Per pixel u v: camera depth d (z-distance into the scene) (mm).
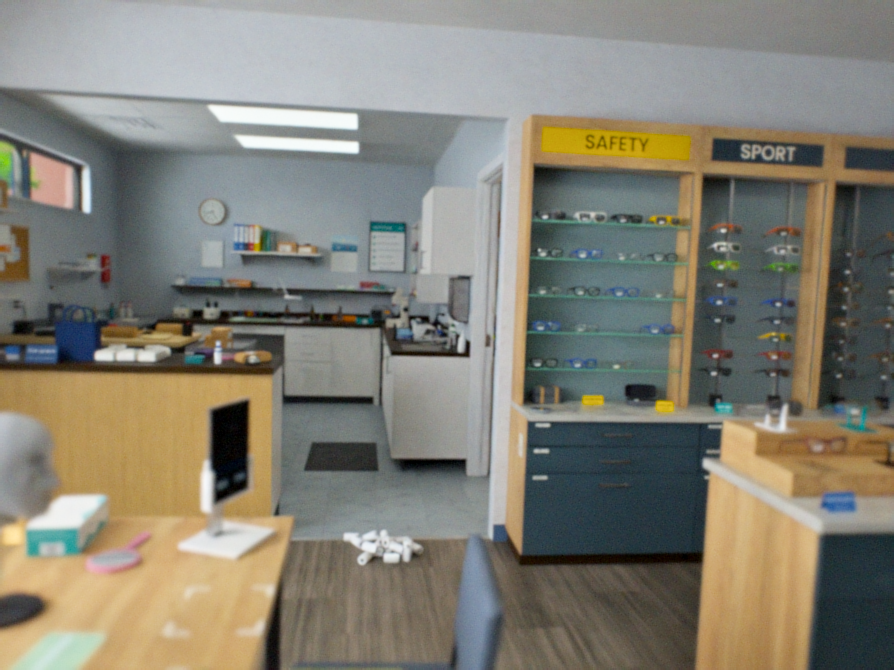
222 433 1724
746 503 2100
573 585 3336
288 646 2705
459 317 5322
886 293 3982
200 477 3673
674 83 3746
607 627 2940
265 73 3492
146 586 1516
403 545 3571
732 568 2169
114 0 3370
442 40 3580
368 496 4566
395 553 3603
